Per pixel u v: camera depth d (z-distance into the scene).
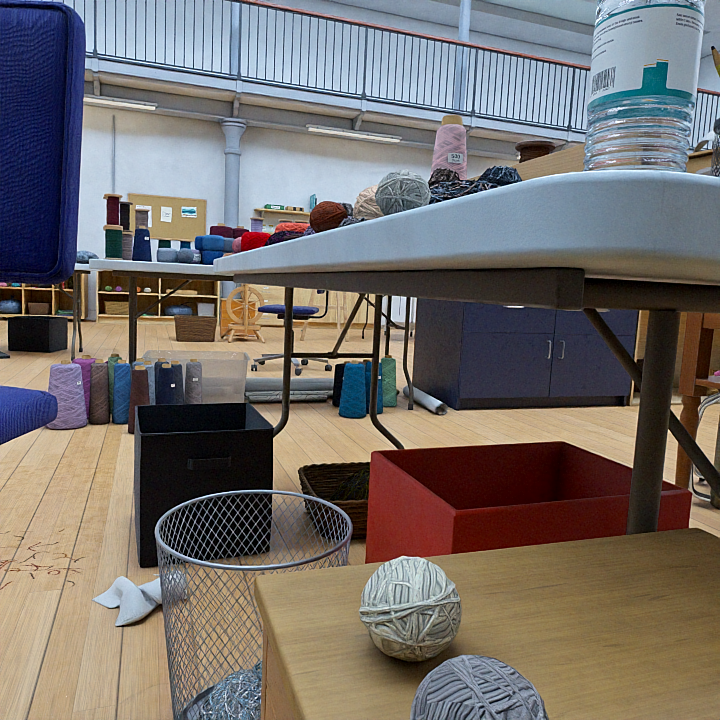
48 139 0.673
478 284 0.489
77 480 1.970
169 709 0.948
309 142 9.365
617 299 0.489
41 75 0.670
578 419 3.329
